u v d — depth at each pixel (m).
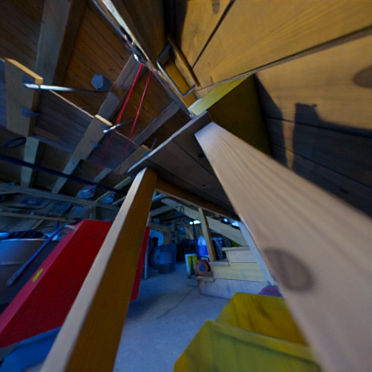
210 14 0.236
